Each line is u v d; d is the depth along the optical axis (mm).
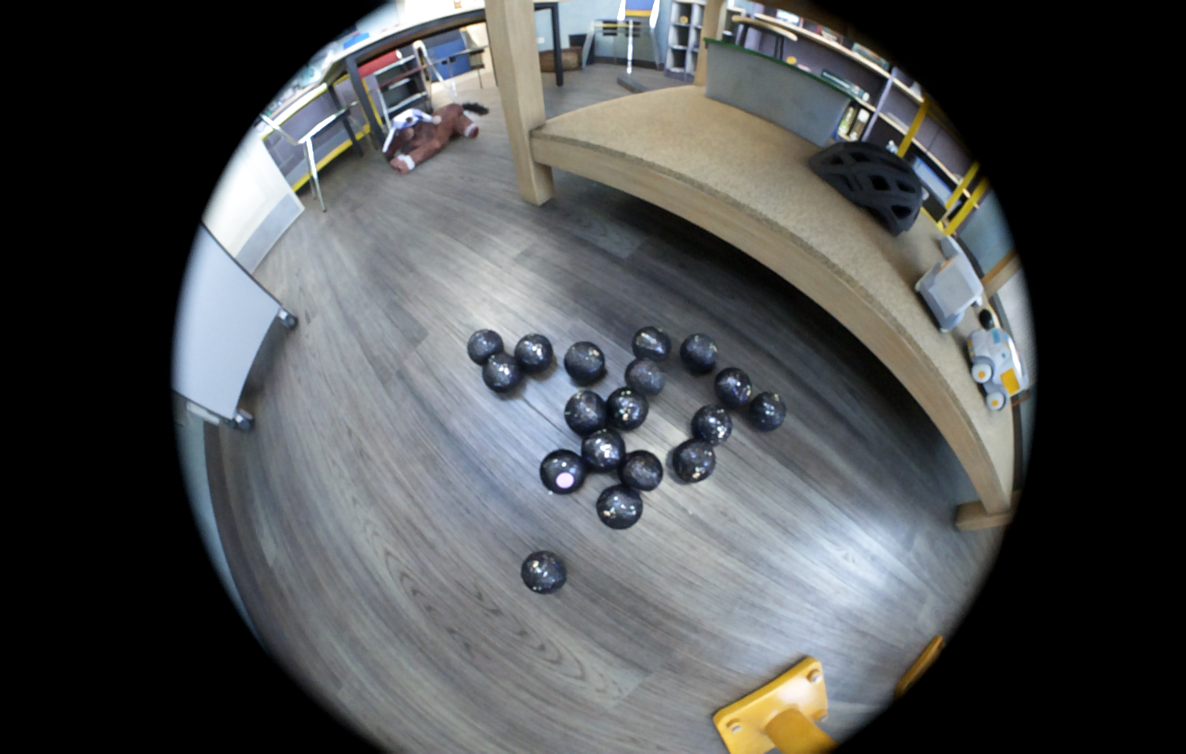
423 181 809
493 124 1019
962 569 250
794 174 436
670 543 399
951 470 393
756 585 362
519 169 597
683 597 363
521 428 467
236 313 327
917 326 293
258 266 781
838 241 351
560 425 470
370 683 230
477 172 795
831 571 355
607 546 398
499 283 583
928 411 319
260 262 794
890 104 675
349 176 1000
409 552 377
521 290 574
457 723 228
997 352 180
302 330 560
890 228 408
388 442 451
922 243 417
